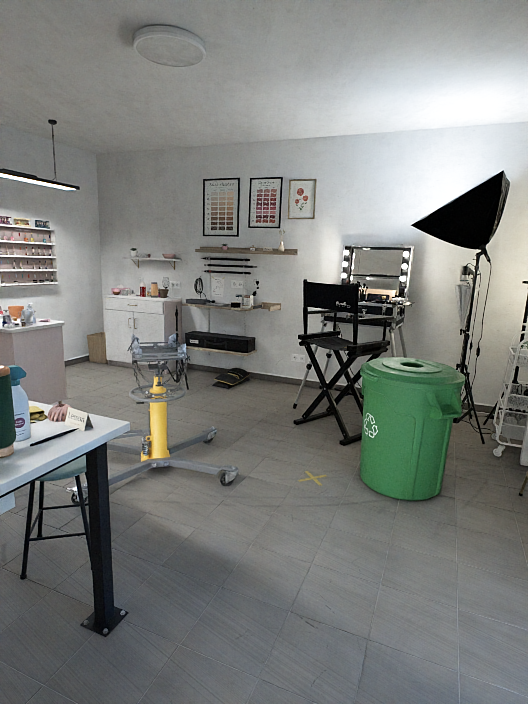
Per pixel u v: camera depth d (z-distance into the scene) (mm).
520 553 2064
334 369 4558
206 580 1819
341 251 4306
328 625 1616
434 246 3971
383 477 2506
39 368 3454
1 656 1444
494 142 3647
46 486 2504
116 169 5154
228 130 4078
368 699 1345
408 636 1579
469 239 3286
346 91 3051
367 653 1504
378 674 1429
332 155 4172
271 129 3998
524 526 2282
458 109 3321
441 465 2475
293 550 2027
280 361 4783
